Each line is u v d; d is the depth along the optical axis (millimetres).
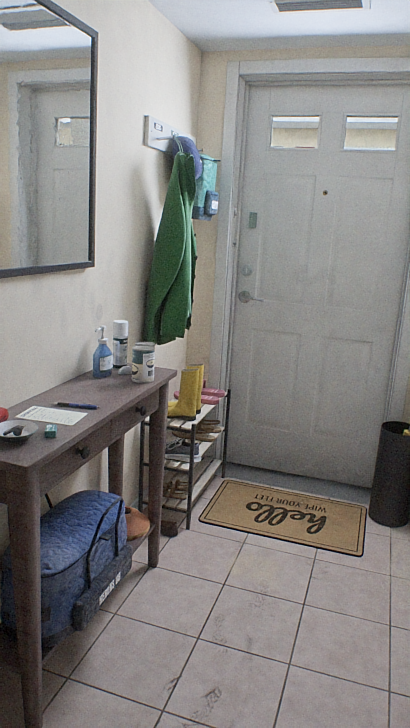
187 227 2177
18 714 1451
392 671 1672
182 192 2148
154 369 1969
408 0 1809
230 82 2501
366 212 2570
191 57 2422
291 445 2944
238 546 2309
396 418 2593
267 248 2757
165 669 1640
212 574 2112
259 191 2707
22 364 1542
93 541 1483
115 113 1849
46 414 1462
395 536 2445
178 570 2125
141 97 2015
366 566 2212
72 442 1324
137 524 1988
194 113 2548
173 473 2727
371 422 2778
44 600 1390
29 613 1287
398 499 2482
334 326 2734
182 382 2353
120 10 1784
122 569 1676
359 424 2807
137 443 2416
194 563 2175
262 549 2296
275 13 1991
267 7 1959
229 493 2750
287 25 2126
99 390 1695
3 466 1175
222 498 2695
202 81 2555
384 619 1905
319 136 2559
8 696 1505
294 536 2393
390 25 2048
